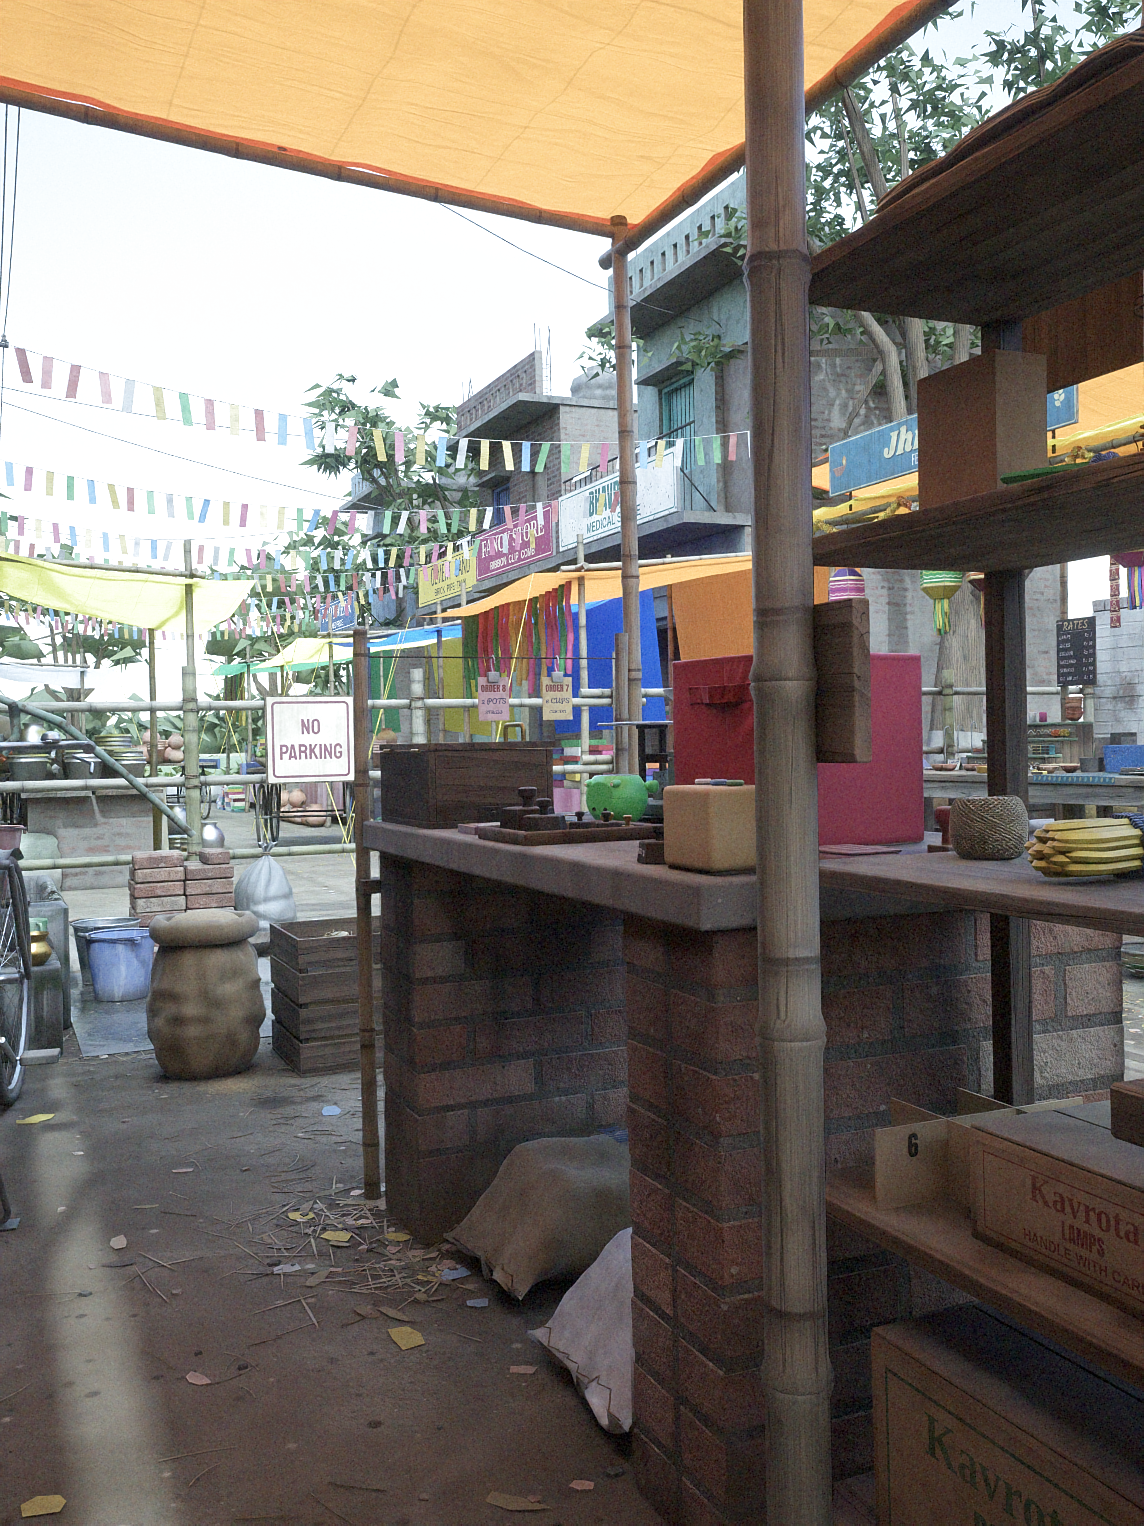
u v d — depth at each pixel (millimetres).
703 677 2016
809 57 2528
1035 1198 1260
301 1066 4061
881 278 1464
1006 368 1431
